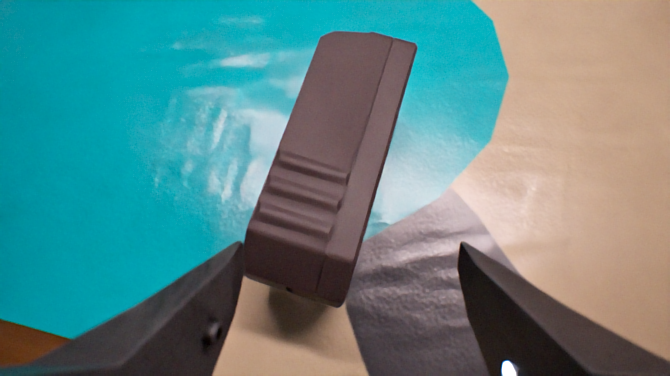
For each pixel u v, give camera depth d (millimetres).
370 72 171
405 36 264
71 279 214
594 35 267
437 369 203
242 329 207
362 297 213
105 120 243
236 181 232
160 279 214
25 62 254
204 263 108
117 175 232
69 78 251
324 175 155
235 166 235
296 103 166
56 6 267
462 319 210
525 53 262
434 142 241
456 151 240
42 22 263
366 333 208
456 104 249
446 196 231
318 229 148
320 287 152
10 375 53
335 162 157
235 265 117
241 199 229
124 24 264
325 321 209
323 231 147
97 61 255
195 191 230
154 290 213
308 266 149
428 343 207
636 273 219
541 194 232
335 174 155
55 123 241
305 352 204
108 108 245
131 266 216
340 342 206
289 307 211
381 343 206
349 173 156
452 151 240
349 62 173
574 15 271
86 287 213
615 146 242
